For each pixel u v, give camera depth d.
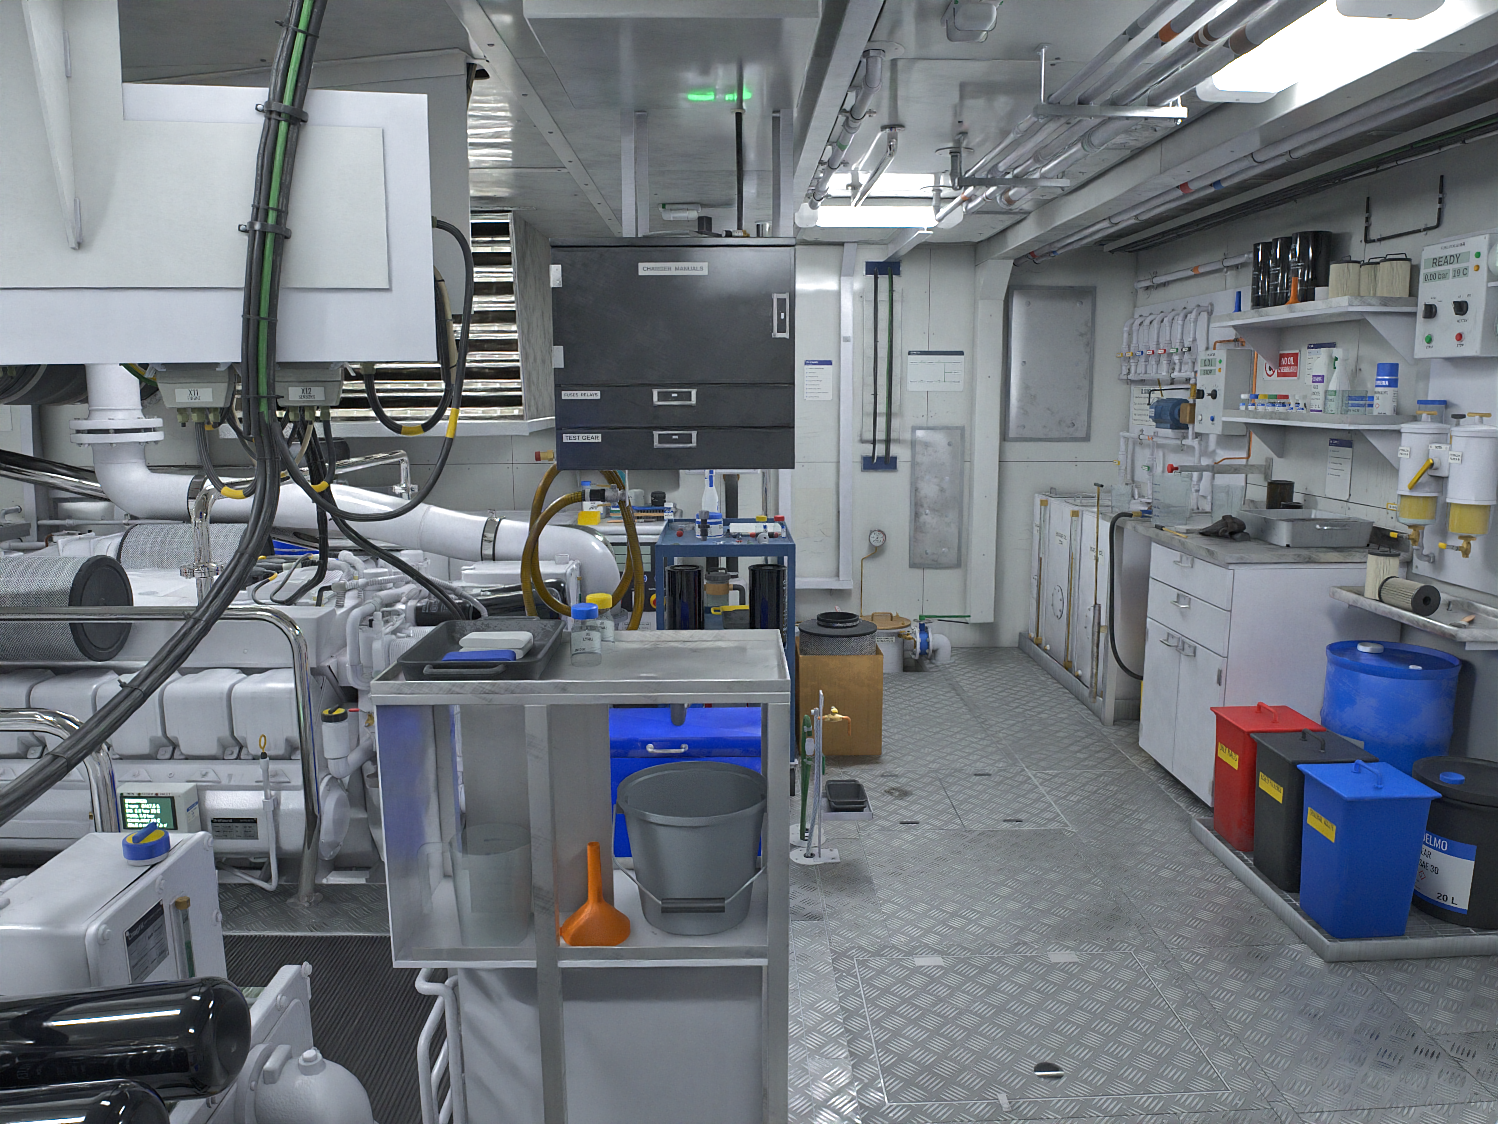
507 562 4.105
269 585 3.440
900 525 5.817
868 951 2.709
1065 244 4.794
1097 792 3.778
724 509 5.781
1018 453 5.767
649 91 2.233
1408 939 2.610
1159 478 5.330
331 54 2.355
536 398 5.027
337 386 1.874
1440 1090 2.106
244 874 3.019
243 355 1.738
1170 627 3.787
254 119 1.739
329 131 1.766
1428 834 2.747
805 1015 2.428
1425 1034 2.299
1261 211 4.167
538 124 3.010
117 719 1.475
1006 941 2.753
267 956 2.669
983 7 2.003
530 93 2.691
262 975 2.580
